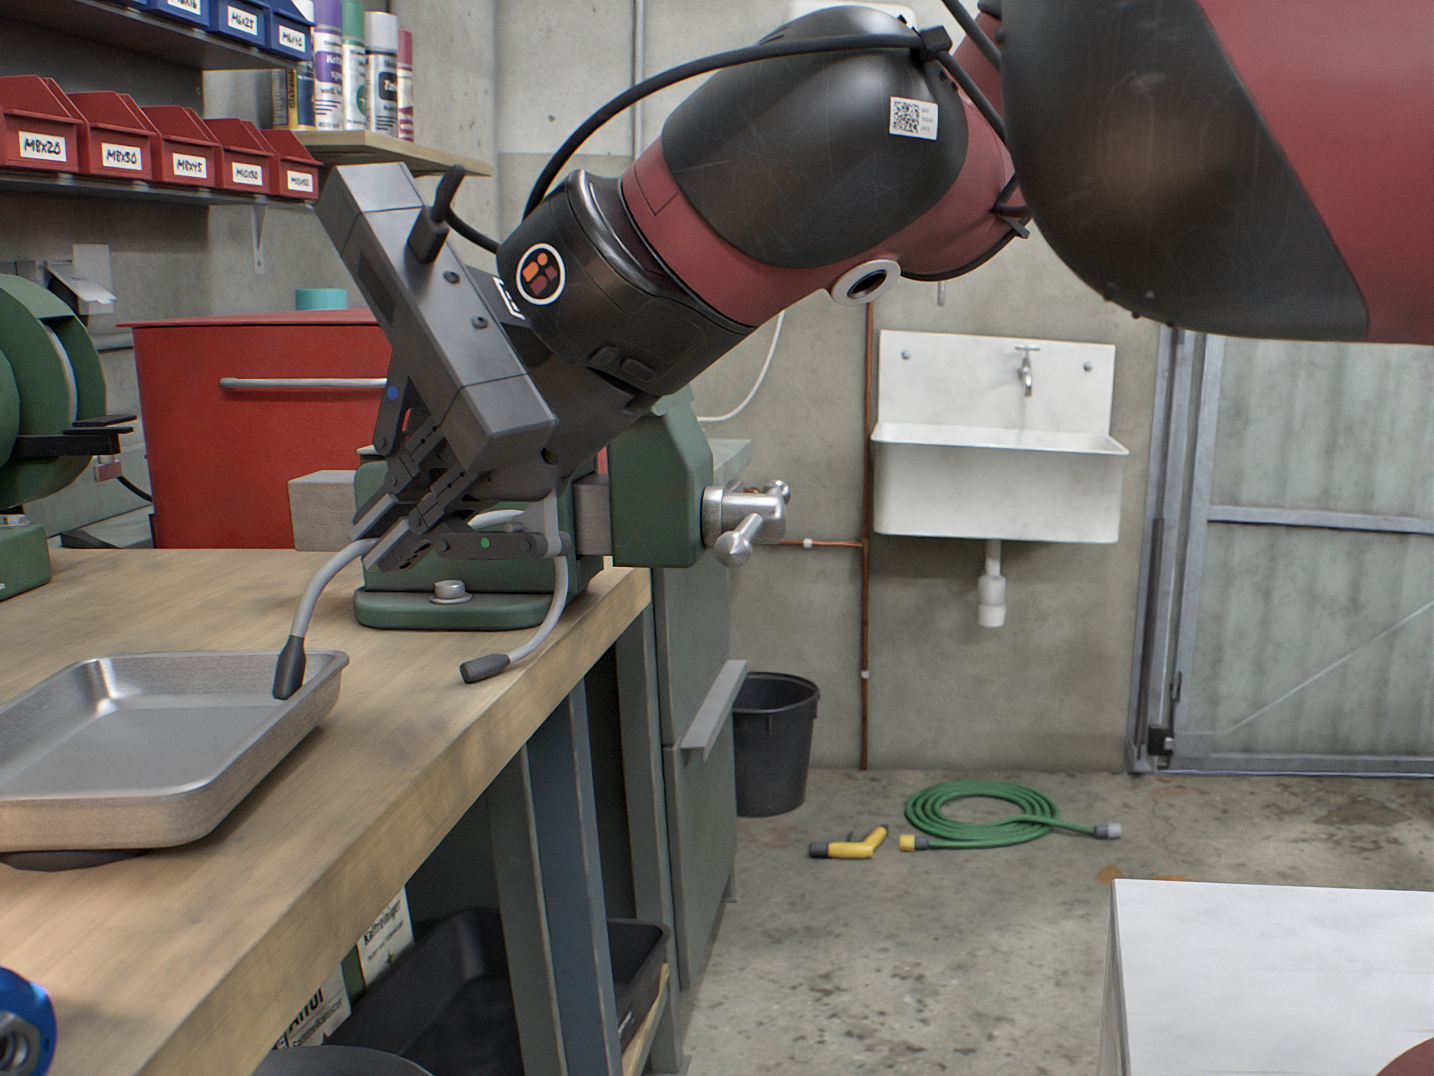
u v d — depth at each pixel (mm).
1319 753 3116
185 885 392
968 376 2602
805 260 454
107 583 759
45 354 724
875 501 2362
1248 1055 431
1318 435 2809
